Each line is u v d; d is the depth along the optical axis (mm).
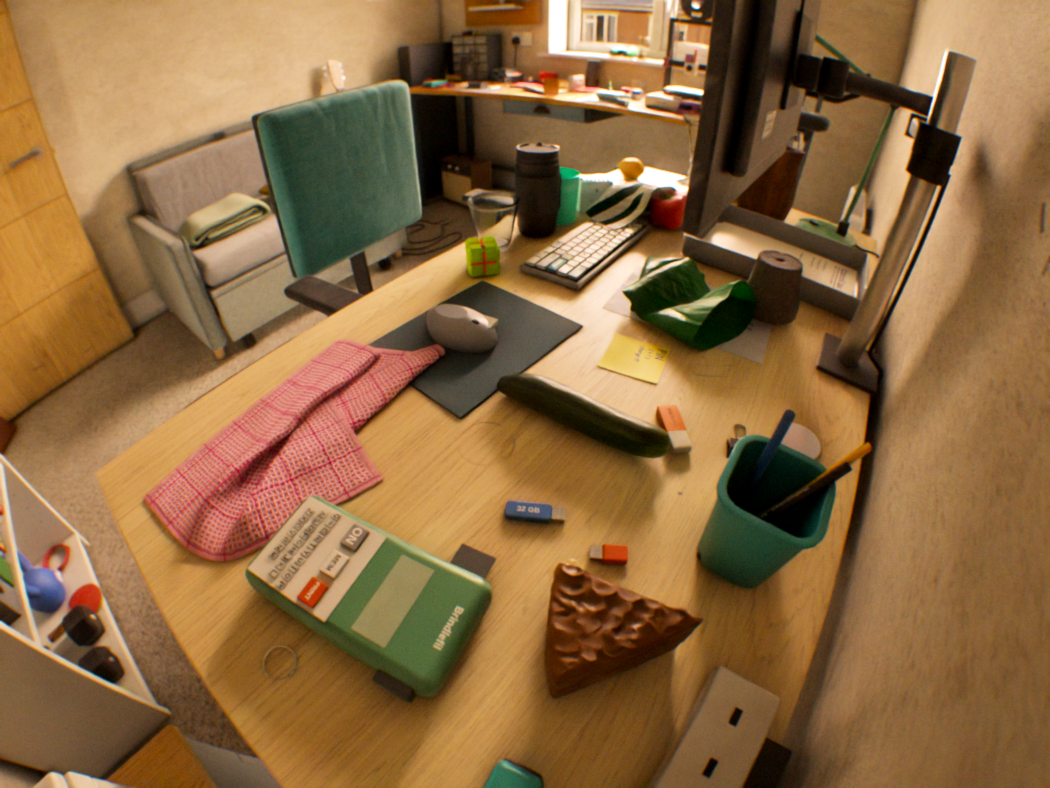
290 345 611
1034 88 219
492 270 724
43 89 1199
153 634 953
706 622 331
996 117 311
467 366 564
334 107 861
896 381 487
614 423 447
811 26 422
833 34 1479
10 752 463
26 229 1330
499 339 603
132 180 1669
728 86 310
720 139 343
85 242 1578
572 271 701
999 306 254
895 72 1400
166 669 890
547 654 291
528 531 402
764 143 420
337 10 2099
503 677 308
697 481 435
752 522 288
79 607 825
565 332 613
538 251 798
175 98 1704
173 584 350
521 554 385
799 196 2034
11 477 865
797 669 293
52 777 190
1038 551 131
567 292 694
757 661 303
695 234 393
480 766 261
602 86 2349
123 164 1655
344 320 652
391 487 438
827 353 570
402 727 280
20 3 933
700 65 1730
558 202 808
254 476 442
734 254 716
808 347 593
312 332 632
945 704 143
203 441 481
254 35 1837
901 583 259
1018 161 251
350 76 2398
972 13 413
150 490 427
